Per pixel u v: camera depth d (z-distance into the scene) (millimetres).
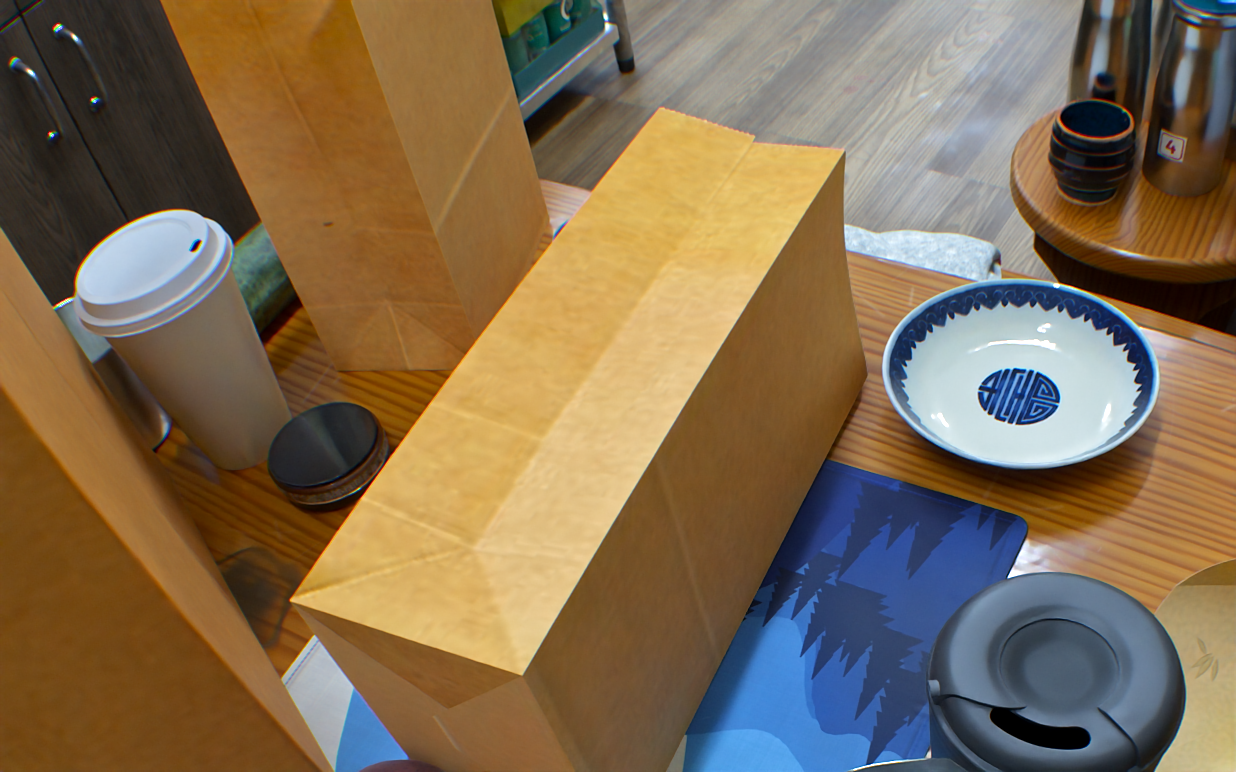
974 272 1113
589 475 437
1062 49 2167
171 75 1519
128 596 386
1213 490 612
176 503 614
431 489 439
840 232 574
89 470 382
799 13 2302
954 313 664
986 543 598
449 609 408
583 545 416
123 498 422
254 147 569
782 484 584
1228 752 529
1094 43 1128
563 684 417
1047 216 1195
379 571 421
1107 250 1163
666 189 530
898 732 543
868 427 651
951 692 402
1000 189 1923
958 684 403
